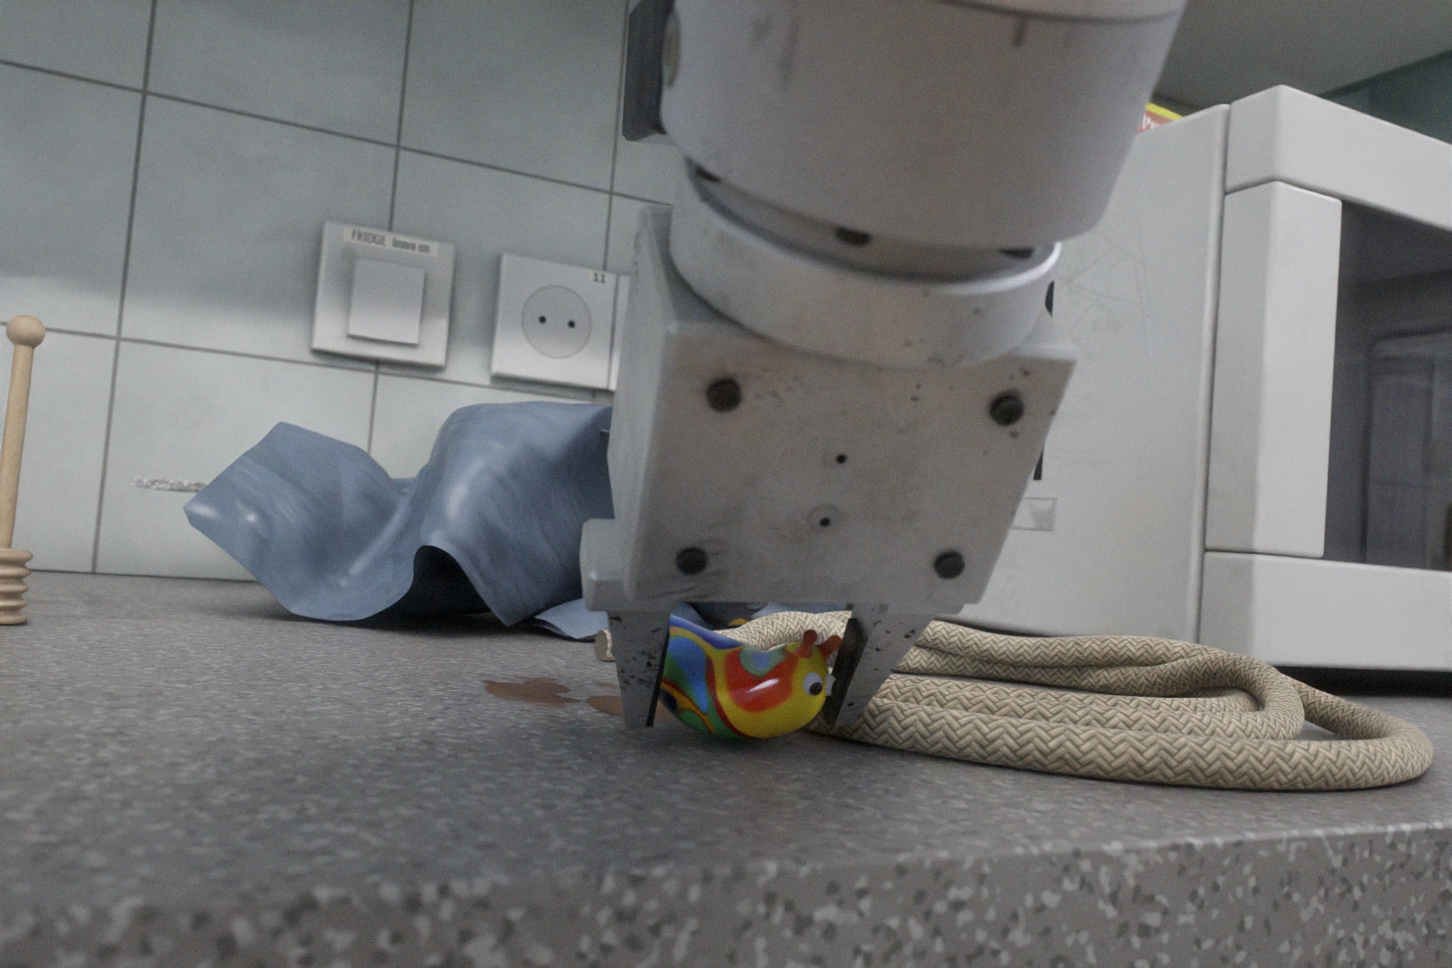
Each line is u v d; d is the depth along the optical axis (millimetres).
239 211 718
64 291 675
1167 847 220
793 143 168
